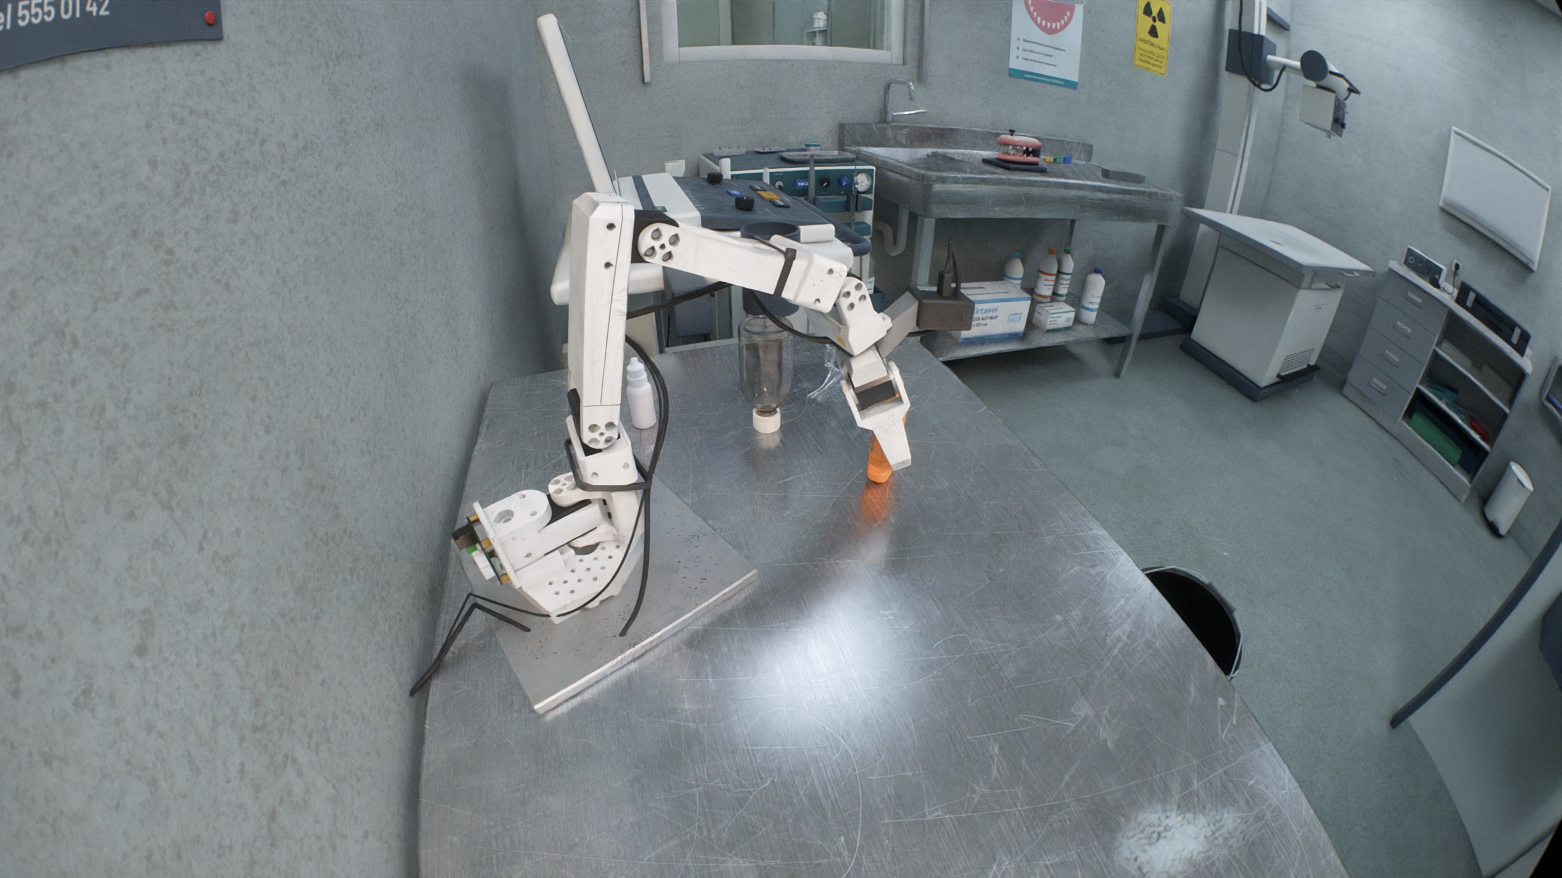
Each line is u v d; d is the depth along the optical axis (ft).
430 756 0.856
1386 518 3.852
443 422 1.584
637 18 4.629
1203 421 5.906
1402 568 3.170
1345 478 4.611
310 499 0.793
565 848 0.737
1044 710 0.919
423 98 1.518
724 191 3.232
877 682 1.024
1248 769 0.669
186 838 0.252
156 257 0.422
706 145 5.642
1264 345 5.965
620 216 0.812
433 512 1.380
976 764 0.848
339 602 0.812
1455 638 2.063
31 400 0.209
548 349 3.929
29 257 0.190
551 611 1.089
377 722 0.805
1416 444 4.653
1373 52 3.795
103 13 0.185
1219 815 0.614
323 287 0.916
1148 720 0.844
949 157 6.081
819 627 1.147
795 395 1.922
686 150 5.623
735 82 5.286
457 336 1.836
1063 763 0.814
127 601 0.318
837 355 1.344
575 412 1.016
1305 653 2.915
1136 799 0.709
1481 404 3.363
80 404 0.288
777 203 2.977
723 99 5.373
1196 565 4.023
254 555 0.598
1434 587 2.734
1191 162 7.147
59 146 0.199
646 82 5.069
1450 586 2.601
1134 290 8.553
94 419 0.311
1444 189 3.334
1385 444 5.052
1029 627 1.094
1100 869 0.615
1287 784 0.596
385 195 1.244
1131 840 0.643
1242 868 0.496
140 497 0.379
